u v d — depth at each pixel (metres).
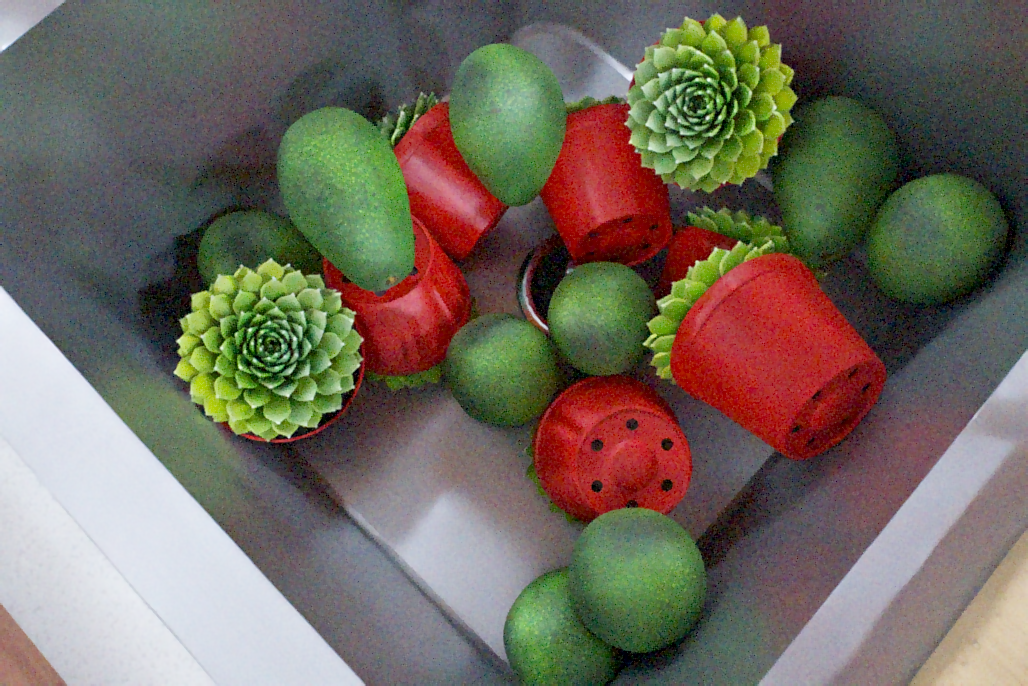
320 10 0.440
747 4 0.468
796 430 0.387
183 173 0.445
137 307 0.464
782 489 0.443
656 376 0.533
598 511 0.418
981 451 0.266
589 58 0.603
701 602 0.367
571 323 0.446
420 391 0.533
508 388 0.439
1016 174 0.412
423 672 0.332
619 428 0.421
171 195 0.450
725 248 0.467
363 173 0.402
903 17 0.399
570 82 0.597
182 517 0.265
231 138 0.455
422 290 0.450
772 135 0.421
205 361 0.412
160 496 0.267
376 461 0.521
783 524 0.382
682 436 0.422
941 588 0.254
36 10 0.322
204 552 0.262
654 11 0.531
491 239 0.563
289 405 0.422
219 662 0.252
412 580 0.497
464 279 0.513
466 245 0.510
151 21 0.364
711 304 0.397
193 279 0.516
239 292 0.426
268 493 0.378
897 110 0.444
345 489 0.516
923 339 0.435
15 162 0.357
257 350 0.408
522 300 0.548
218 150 0.454
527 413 0.456
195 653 0.253
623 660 0.445
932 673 0.236
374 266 0.417
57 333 0.308
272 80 0.449
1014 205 0.419
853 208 0.421
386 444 0.524
